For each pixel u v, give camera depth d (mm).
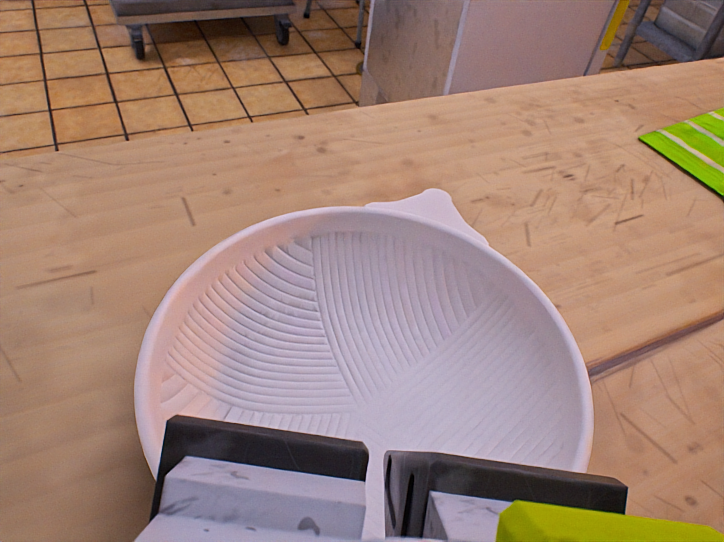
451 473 70
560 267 295
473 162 352
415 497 78
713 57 2269
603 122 410
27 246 258
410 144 357
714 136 411
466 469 70
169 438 69
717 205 354
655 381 250
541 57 1323
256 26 2375
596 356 256
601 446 224
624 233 322
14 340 224
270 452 69
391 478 114
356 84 2136
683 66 502
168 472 69
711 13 2198
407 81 1461
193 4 2021
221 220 287
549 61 1342
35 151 1627
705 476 221
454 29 1212
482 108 401
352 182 322
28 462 191
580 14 1275
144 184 299
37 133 1687
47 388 211
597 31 1333
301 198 307
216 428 69
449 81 1273
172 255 266
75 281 248
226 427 70
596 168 365
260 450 69
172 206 289
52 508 182
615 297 284
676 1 2316
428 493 71
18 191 283
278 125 353
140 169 307
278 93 2019
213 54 2165
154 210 286
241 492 61
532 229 314
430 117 383
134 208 285
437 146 359
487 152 362
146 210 285
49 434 199
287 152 334
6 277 245
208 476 63
